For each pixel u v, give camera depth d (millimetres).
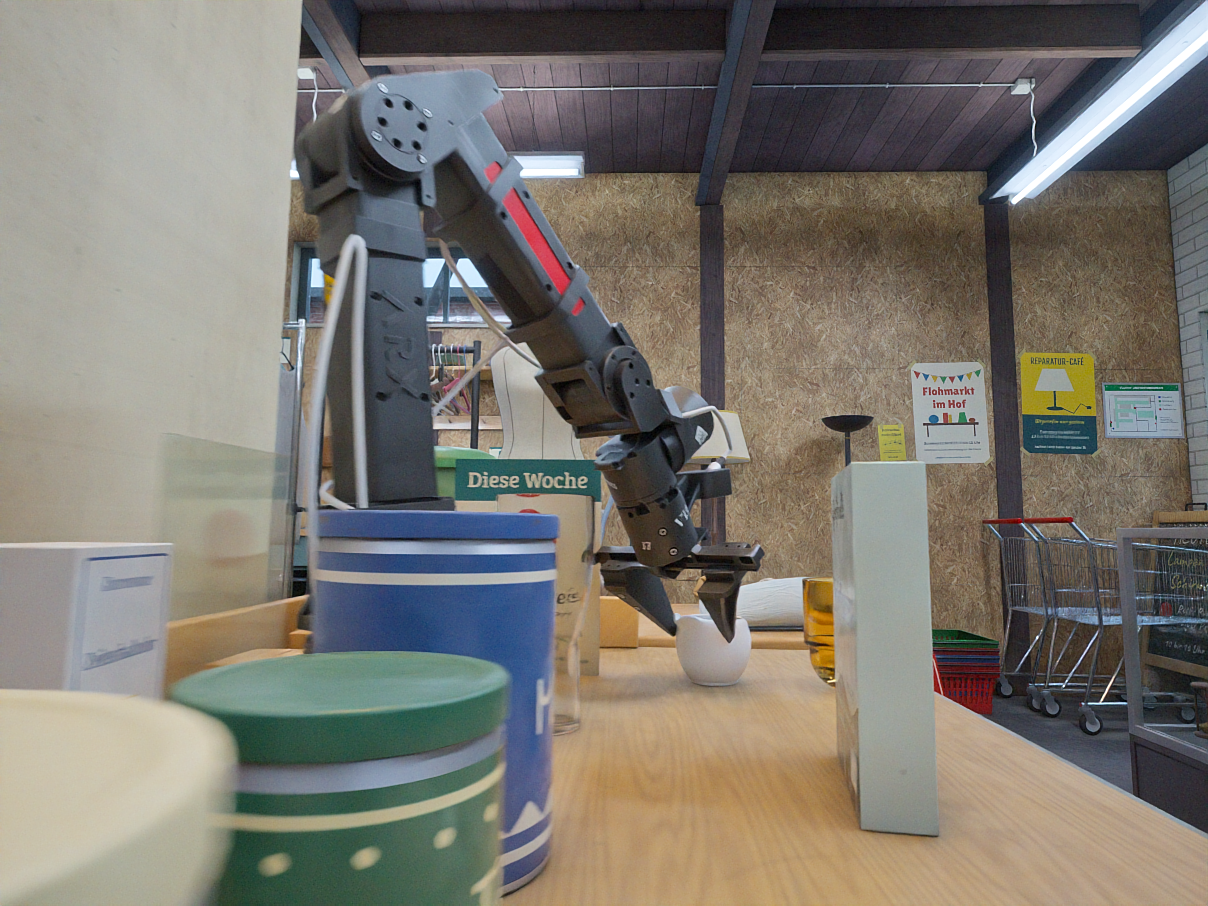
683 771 448
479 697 181
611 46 3221
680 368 4559
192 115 737
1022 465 4423
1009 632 4257
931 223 4606
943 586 4361
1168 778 1790
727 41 3154
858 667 370
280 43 920
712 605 643
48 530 558
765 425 4502
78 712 98
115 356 629
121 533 638
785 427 4497
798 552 4412
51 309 559
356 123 441
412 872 164
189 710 166
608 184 4707
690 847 341
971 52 3166
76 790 70
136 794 66
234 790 159
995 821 376
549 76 3718
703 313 4587
